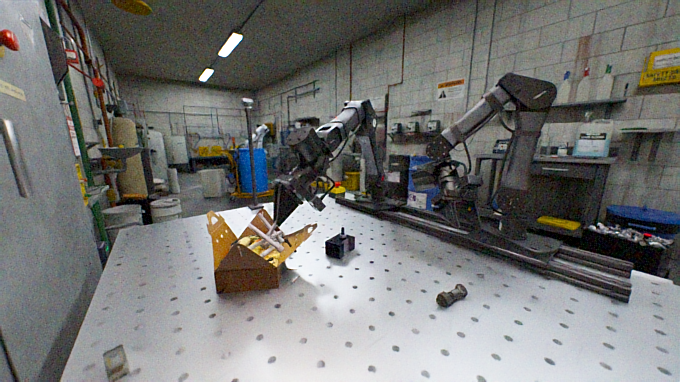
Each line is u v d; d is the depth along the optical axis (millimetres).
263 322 405
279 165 6965
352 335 377
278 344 362
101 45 4772
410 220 820
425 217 914
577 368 321
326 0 3282
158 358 340
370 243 710
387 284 509
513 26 2678
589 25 2231
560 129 2485
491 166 2952
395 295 473
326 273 552
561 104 2312
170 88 7462
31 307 453
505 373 315
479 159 2595
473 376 311
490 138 3011
